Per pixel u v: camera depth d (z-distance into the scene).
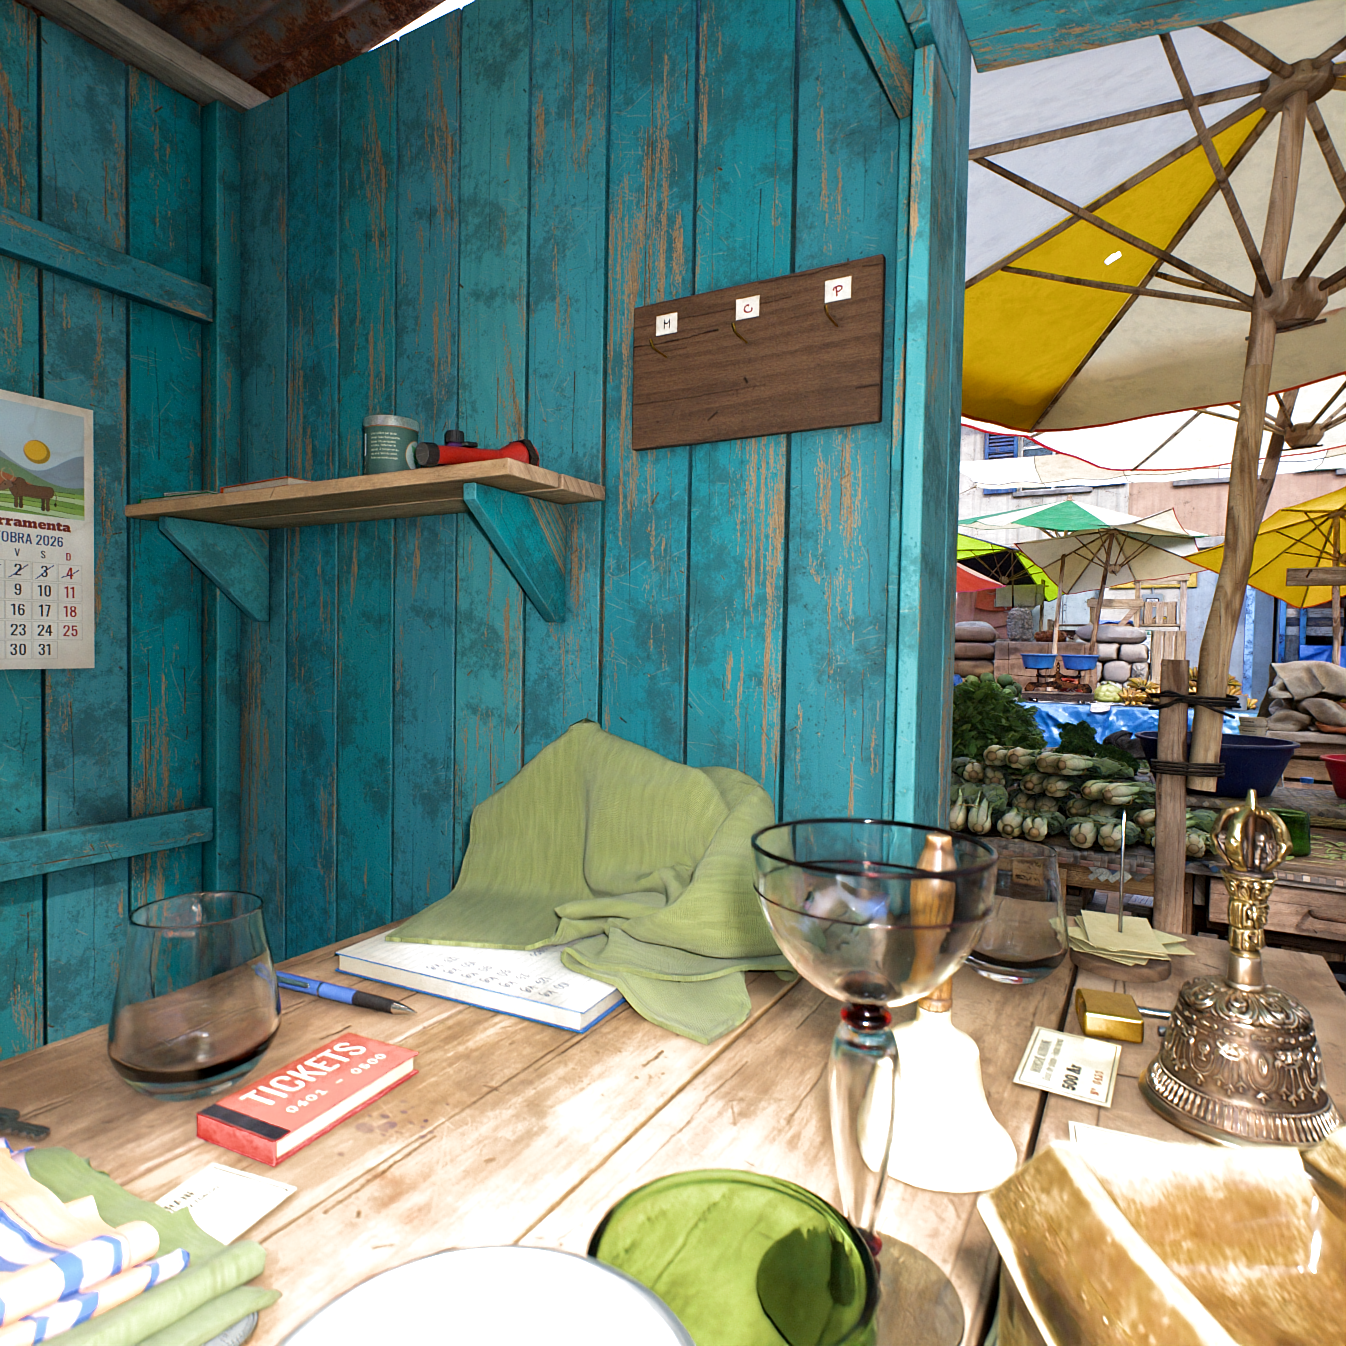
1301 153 1.613
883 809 0.900
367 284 1.337
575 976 0.602
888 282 0.926
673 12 1.053
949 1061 0.409
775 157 0.989
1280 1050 0.432
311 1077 0.461
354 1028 0.549
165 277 1.400
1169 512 7.689
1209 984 0.468
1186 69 1.503
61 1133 0.428
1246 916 0.455
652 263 1.076
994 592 11.614
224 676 1.500
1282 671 4.634
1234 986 0.460
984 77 1.355
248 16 1.352
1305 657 10.041
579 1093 0.475
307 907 1.441
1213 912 1.741
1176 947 0.667
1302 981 0.653
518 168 1.180
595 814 0.764
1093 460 4.267
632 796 0.745
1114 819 1.920
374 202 1.326
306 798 1.437
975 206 1.850
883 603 0.935
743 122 1.008
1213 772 1.640
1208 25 1.324
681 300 1.039
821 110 0.960
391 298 1.311
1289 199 1.608
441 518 1.268
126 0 1.324
